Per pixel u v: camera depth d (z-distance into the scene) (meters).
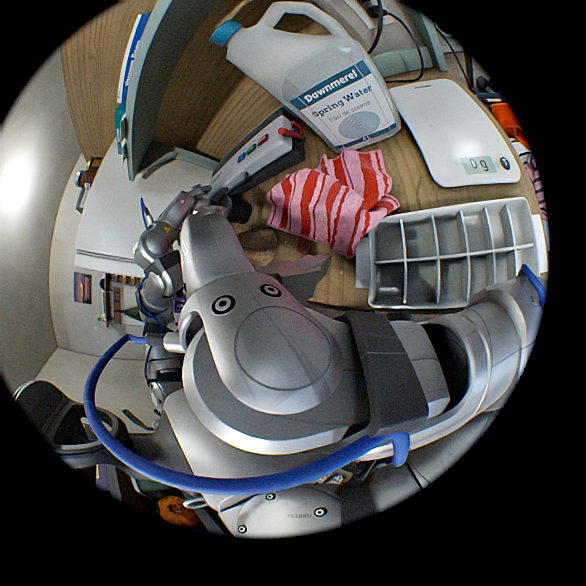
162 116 0.398
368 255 0.157
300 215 0.267
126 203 0.407
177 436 0.062
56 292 0.993
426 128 0.089
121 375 1.236
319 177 0.228
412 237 0.134
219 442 0.059
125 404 0.779
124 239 0.405
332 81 0.095
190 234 0.087
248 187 0.428
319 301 0.230
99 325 1.479
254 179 0.389
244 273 0.066
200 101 0.365
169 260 0.201
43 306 0.656
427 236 0.118
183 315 0.056
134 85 0.090
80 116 0.186
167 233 0.215
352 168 0.191
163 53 0.073
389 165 0.160
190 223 0.097
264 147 0.284
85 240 0.310
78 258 0.290
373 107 0.111
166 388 0.159
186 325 0.055
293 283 0.106
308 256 0.134
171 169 0.507
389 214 0.163
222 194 0.482
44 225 0.741
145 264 0.194
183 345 0.057
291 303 0.053
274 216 0.340
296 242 0.286
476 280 0.057
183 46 0.095
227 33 0.055
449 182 0.081
